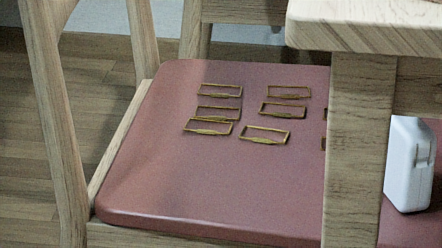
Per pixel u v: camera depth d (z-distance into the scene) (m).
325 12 0.825
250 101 1.340
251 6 1.724
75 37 2.543
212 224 1.099
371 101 0.875
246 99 1.345
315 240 1.081
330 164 0.905
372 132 0.887
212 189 1.155
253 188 1.158
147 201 1.132
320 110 1.322
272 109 1.322
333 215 0.927
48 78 1.059
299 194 1.149
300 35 0.820
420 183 1.096
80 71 2.498
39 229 1.920
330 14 0.821
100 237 1.138
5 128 2.249
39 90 1.067
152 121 1.289
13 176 2.080
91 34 2.537
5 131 2.237
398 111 0.889
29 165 2.117
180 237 1.123
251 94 1.357
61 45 2.557
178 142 1.245
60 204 1.122
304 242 1.084
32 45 1.046
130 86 2.434
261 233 1.090
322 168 1.198
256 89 1.370
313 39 0.820
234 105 1.330
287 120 1.297
